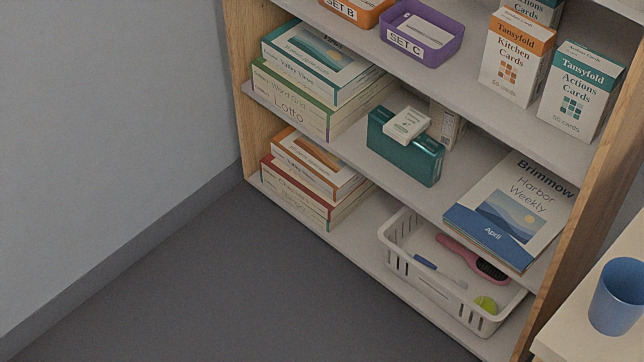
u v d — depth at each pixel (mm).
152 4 1691
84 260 2003
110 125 1801
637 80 1076
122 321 2056
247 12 1815
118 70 1723
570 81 1283
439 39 1482
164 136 1976
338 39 1543
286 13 1934
